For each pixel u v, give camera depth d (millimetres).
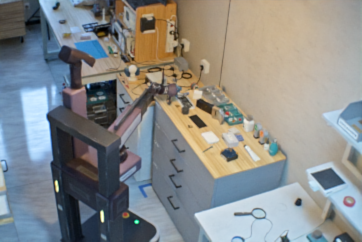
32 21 6166
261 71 2910
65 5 4853
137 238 2963
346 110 1945
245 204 2573
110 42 4125
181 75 3732
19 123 4310
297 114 2645
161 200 3558
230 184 2693
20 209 3407
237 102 3267
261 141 2854
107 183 2284
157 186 3581
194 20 3634
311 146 2574
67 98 2355
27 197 3521
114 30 4107
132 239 2952
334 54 2251
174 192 3255
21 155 3930
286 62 2647
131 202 3581
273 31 2702
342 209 1996
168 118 3091
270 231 2412
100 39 4188
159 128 3289
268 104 2909
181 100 3207
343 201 2020
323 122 2438
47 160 3907
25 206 3439
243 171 2670
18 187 3602
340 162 2274
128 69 3639
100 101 4335
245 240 2352
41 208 3440
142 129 3455
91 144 2203
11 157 3896
